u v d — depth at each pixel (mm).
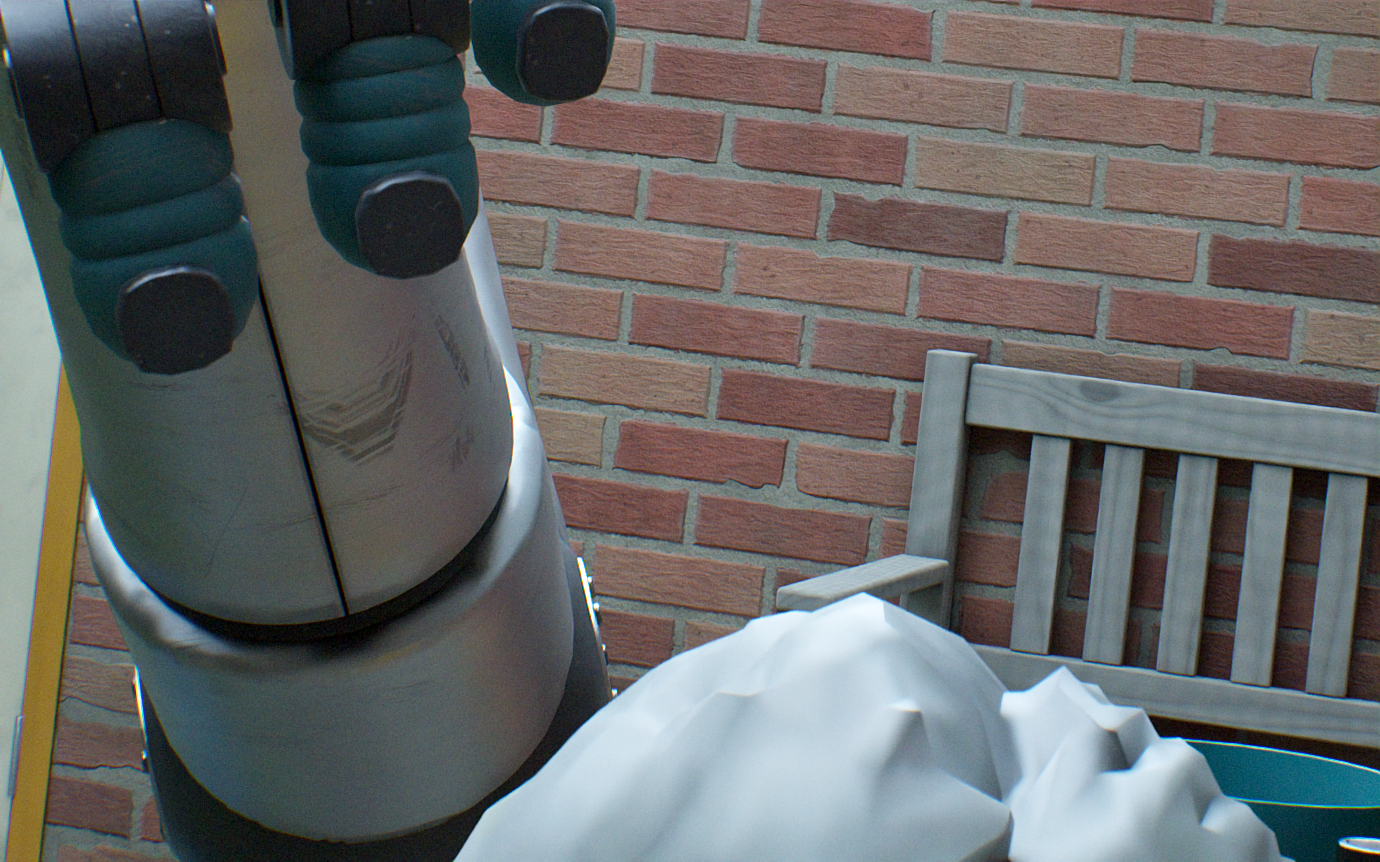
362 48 311
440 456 662
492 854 149
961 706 144
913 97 4692
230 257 305
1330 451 4491
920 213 4684
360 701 688
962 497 4637
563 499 4790
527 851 147
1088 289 4627
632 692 152
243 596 665
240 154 589
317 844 747
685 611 4743
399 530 663
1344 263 4547
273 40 576
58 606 4959
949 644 150
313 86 314
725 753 143
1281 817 1176
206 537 657
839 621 146
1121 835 140
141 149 301
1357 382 4538
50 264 623
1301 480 4551
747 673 147
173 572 667
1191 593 4534
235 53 574
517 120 4825
